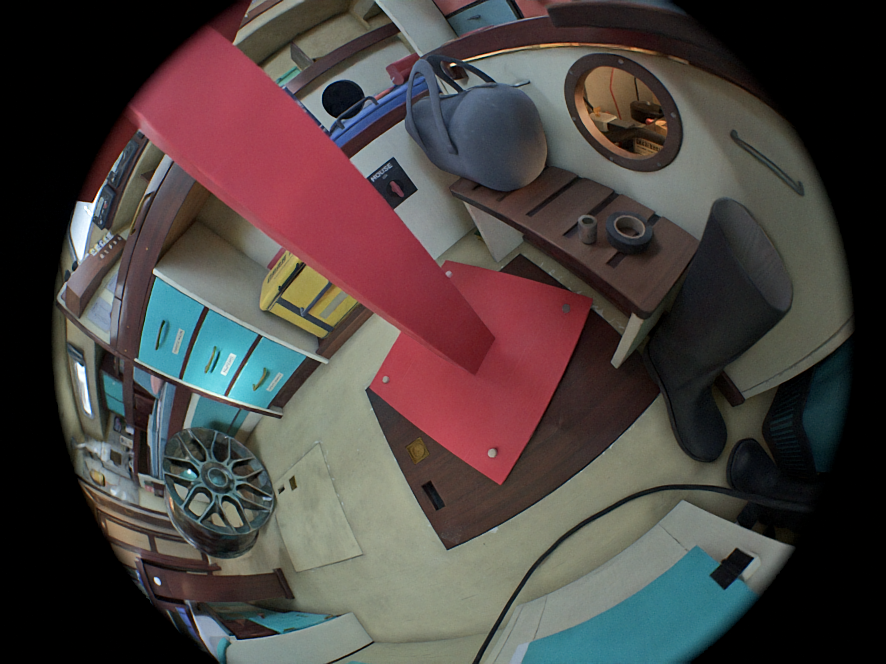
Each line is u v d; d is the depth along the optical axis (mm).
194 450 598
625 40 60
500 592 332
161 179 167
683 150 137
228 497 525
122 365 508
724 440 230
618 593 165
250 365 640
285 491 704
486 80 244
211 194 478
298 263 592
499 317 587
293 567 547
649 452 340
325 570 501
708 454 244
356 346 795
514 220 343
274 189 148
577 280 545
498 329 576
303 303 685
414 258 305
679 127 115
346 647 246
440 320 391
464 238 769
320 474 658
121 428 539
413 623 340
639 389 396
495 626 223
